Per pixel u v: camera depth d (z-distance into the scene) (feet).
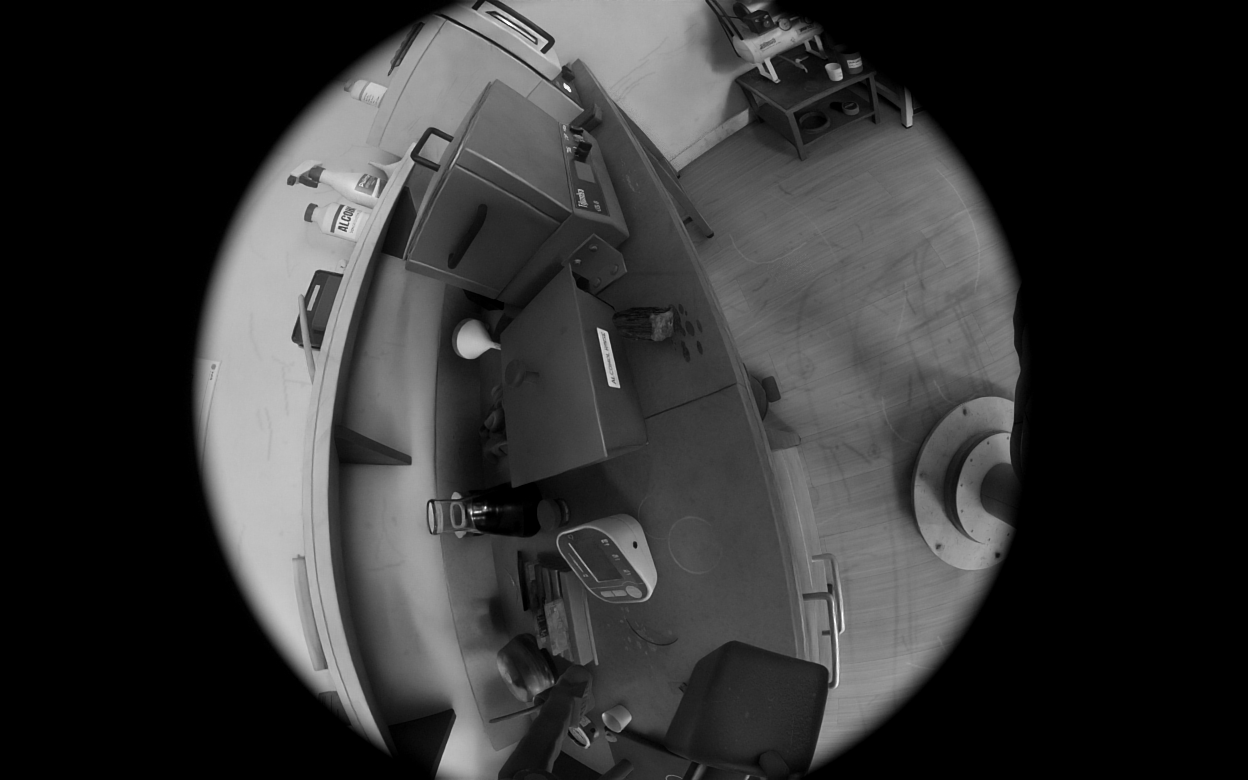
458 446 1.946
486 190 0.859
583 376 0.893
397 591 1.336
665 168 4.101
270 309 1.153
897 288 2.317
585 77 2.116
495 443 1.559
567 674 0.491
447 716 1.054
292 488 1.076
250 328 1.019
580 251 1.234
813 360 2.973
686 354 1.016
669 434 1.024
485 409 2.113
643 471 1.077
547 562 1.355
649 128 3.802
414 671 1.145
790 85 2.247
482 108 0.831
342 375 1.073
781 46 1.795
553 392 0.990
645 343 1.150
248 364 0.990
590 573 1.007
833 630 0.730
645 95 3.224
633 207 1.305
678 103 3.379
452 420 1.978
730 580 0.790
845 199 2.698
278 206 1.176
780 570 0.697
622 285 1.282
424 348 2.080
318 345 1.016
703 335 0.980
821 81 1.945
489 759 1.053
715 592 0.813
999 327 1.437
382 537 1.411
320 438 0.781
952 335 1.872
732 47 2.373
